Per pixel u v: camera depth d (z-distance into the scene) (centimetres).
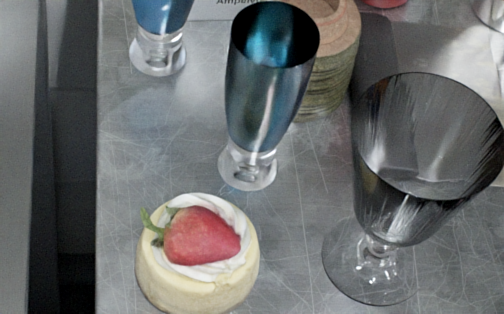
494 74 85.9
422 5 89.4
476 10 89.0
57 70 127.3
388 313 73.4
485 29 88.8
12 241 75.5
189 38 84.7
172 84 82.0
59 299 163.7
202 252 67.4
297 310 72.8
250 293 73.1
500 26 88.2
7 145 79.8
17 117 81.3
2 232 75.8
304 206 77.4
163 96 81.3
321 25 74.9
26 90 82.8
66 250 162.2
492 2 86.9
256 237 71.5
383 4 88.1
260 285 73.5
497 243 77.4
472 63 86.1
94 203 151.9
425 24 87.5
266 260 74.6
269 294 73.2
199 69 83.1
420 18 88.6
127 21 84.9
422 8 89.2
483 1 87.7
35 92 83.5
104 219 74.9
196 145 79.2
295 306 72.9
